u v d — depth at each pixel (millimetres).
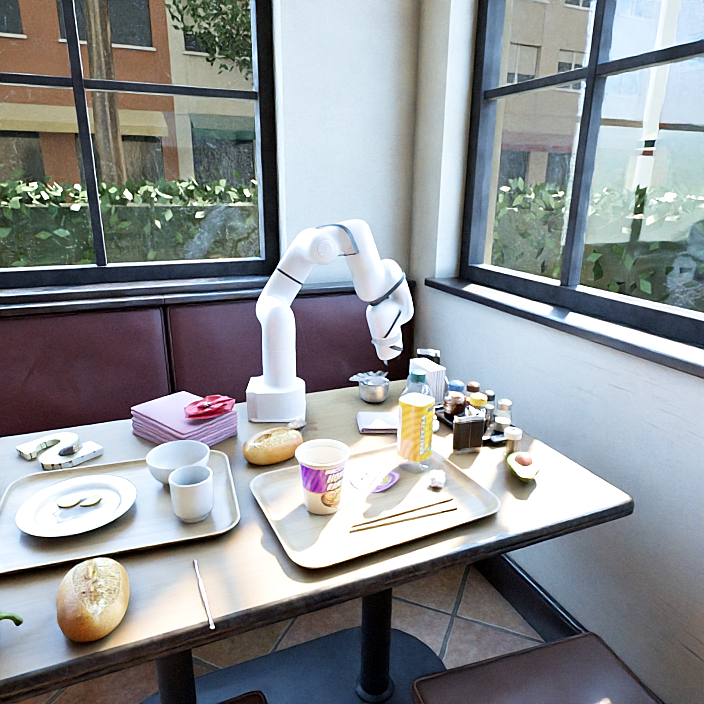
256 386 1346
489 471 1112
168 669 1115
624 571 1326
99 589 711
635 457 1258
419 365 1458
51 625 716
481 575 1868
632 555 1298
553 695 904
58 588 781
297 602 768
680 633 1201
